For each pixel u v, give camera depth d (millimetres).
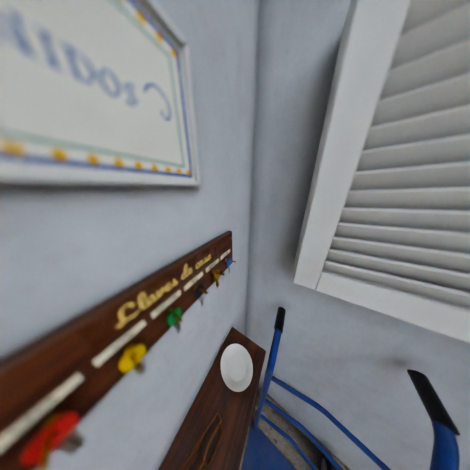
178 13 124
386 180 164
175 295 174
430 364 287
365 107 151
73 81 72
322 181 201
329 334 420
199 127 176
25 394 75
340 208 199
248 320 683
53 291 86
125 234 120
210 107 187
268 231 429
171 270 161
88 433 118
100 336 104
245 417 275
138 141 107
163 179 129
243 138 296
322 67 237
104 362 110
